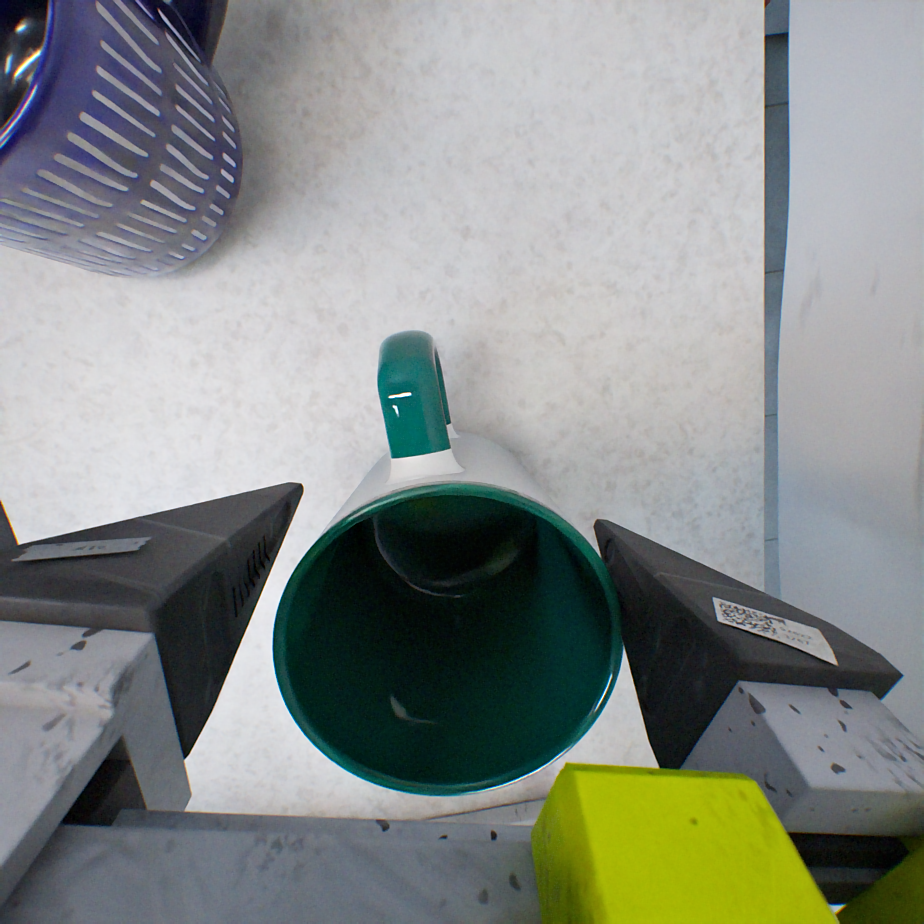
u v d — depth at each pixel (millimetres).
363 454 181
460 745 116
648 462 189
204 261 161
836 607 176
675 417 186
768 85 861
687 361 181
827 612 181
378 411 177
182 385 170
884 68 129
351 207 160
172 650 58
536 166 161
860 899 59
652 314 176
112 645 51
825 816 53
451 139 158
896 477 141
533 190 163
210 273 162
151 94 101
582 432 184
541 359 177
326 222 161
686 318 177
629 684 214
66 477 175
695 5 153
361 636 139
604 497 191
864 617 163
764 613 74
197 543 69
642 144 162
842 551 167
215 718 204
